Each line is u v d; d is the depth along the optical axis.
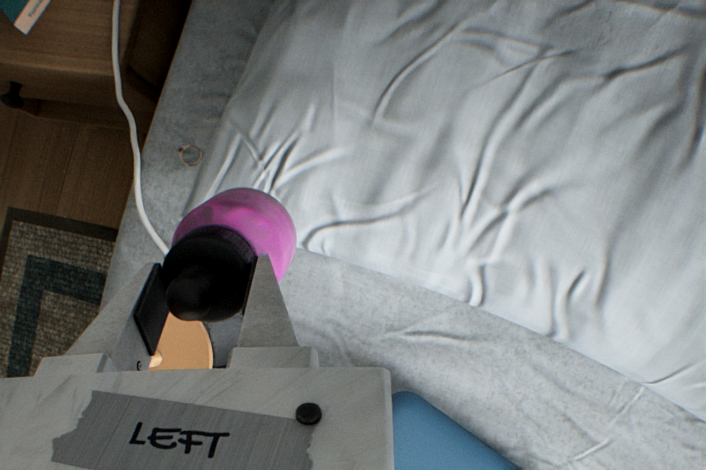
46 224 1.035
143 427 0.126
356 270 0.426
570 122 0.249
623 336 0.308
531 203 0.279
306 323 0.447
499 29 0.242
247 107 0.318
